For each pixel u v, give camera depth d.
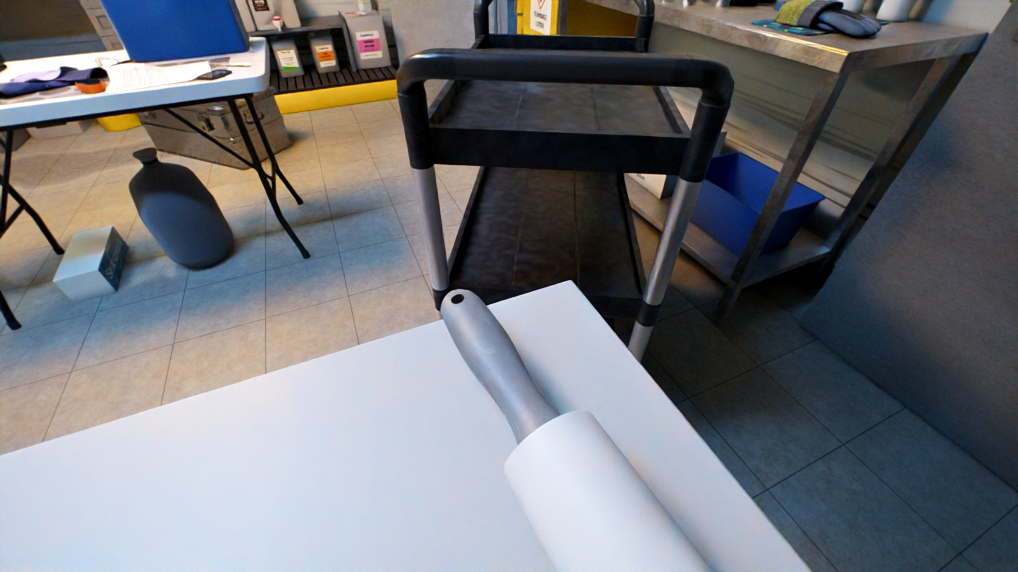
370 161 2.481
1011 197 0.916
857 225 1.461
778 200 1.153
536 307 0.308
